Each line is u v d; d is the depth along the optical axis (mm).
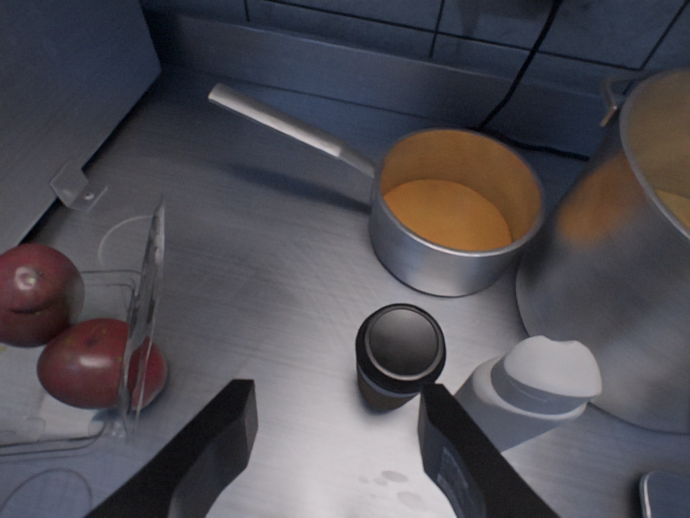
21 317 301
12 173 395
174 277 432
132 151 523
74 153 462
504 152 451
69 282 321
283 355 395
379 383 289
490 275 417
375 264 458
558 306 367
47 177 435
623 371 334
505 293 450
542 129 572
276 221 480
